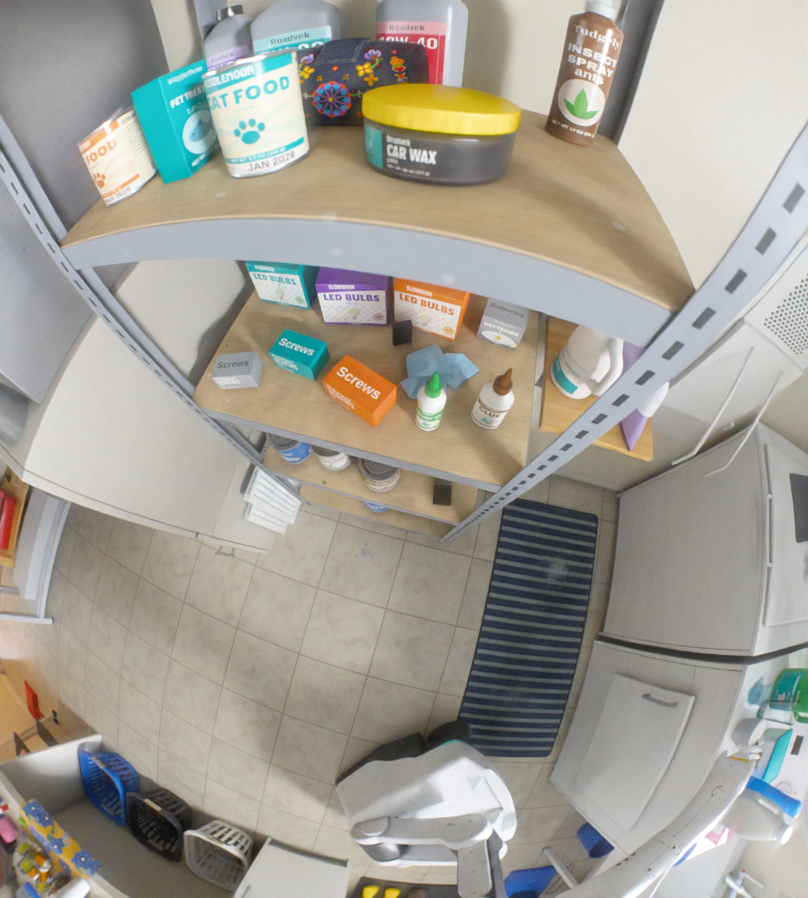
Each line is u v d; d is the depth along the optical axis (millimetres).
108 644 1180
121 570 1335
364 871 765
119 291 410
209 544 1413
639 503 1276
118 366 463
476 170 183
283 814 925
